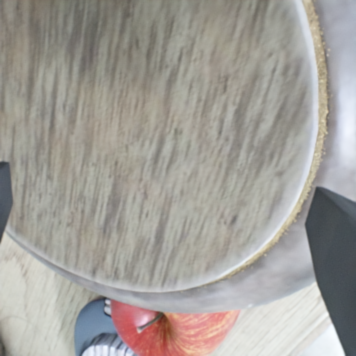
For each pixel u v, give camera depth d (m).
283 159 0.158
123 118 0.176
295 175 0.158
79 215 0.203
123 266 0.204
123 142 0.180
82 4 0.166
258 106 0.154
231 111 0.158
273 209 0.166
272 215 0.167
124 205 0.192
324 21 0.141
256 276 0.185
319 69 0.145
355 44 0.143
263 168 0.162
